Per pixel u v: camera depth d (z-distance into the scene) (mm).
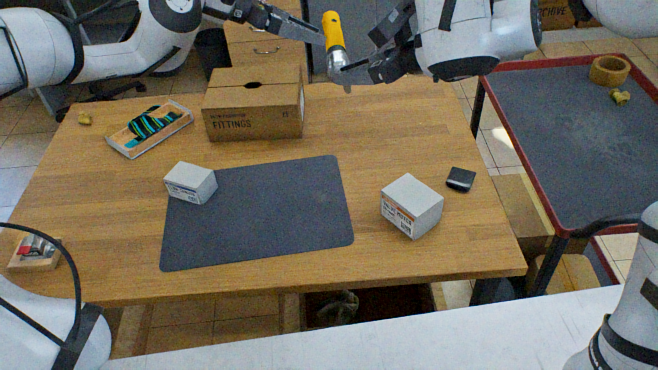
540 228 1604
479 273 999
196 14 811
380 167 1232
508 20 633
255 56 2703
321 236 1080
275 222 1118
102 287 1023
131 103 1507
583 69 1518
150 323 1642
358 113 1398
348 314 1616
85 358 563
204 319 1632
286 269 1027
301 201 1160
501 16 648
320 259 1040
